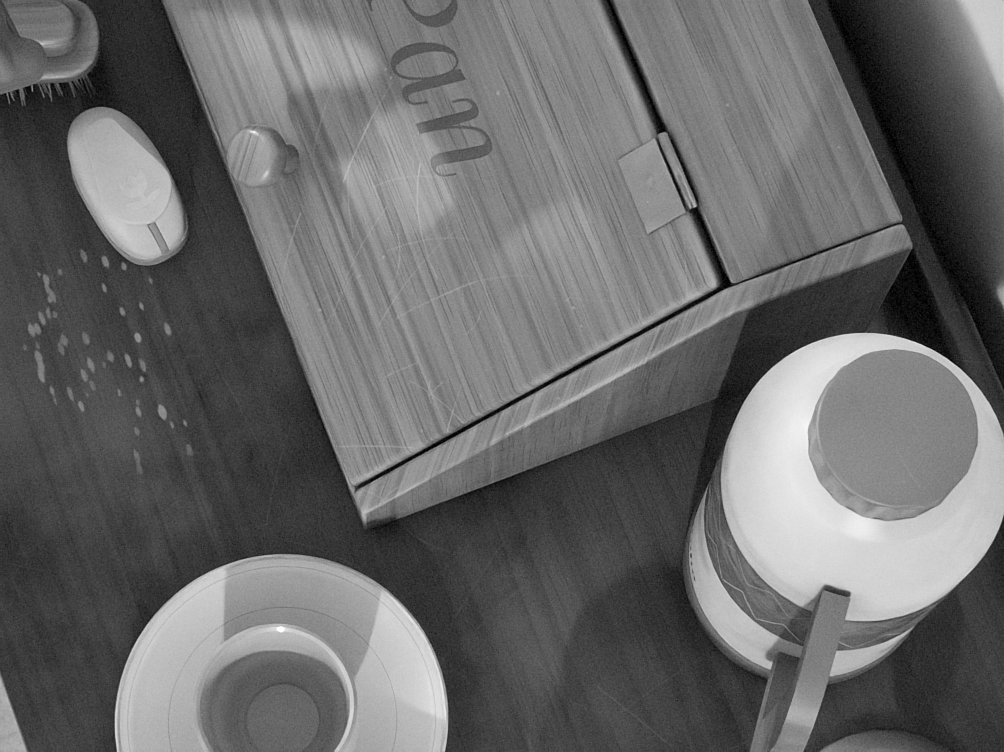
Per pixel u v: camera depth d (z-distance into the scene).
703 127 1.120
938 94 1.217
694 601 1.217
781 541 1.022
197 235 1.272
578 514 1.246
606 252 1.133
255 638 1.176
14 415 1.252
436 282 1.176
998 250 1.215
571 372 1.243
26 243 1.270
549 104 1.146
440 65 1.173
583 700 1.228
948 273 1.223
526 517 1.245
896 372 0.980
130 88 1.287
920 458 0.973
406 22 1.182
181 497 1.245
